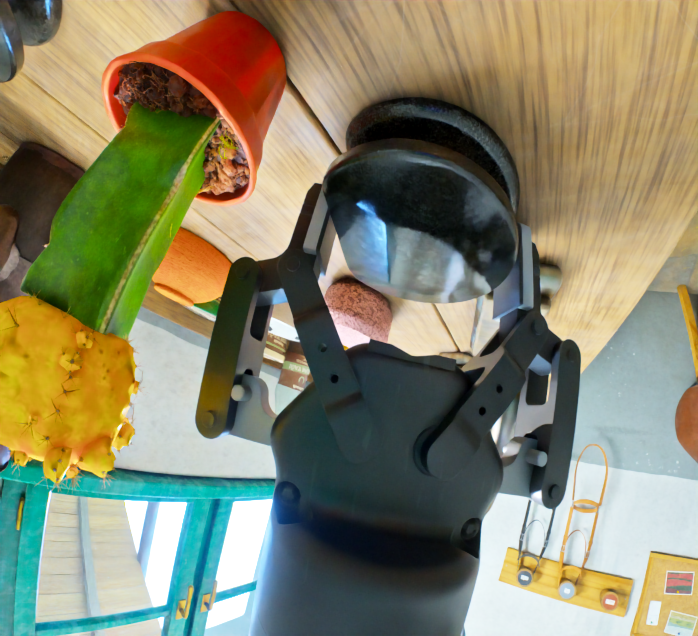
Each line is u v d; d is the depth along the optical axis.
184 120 0.056
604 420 1.066
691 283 0.890
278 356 0.464
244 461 0.573
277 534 0.062
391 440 0.079
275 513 0.069
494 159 0.077
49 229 0.142
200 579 0.559
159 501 0.486
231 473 0.542
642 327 1.080
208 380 0.080
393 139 0.065
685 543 0.626
